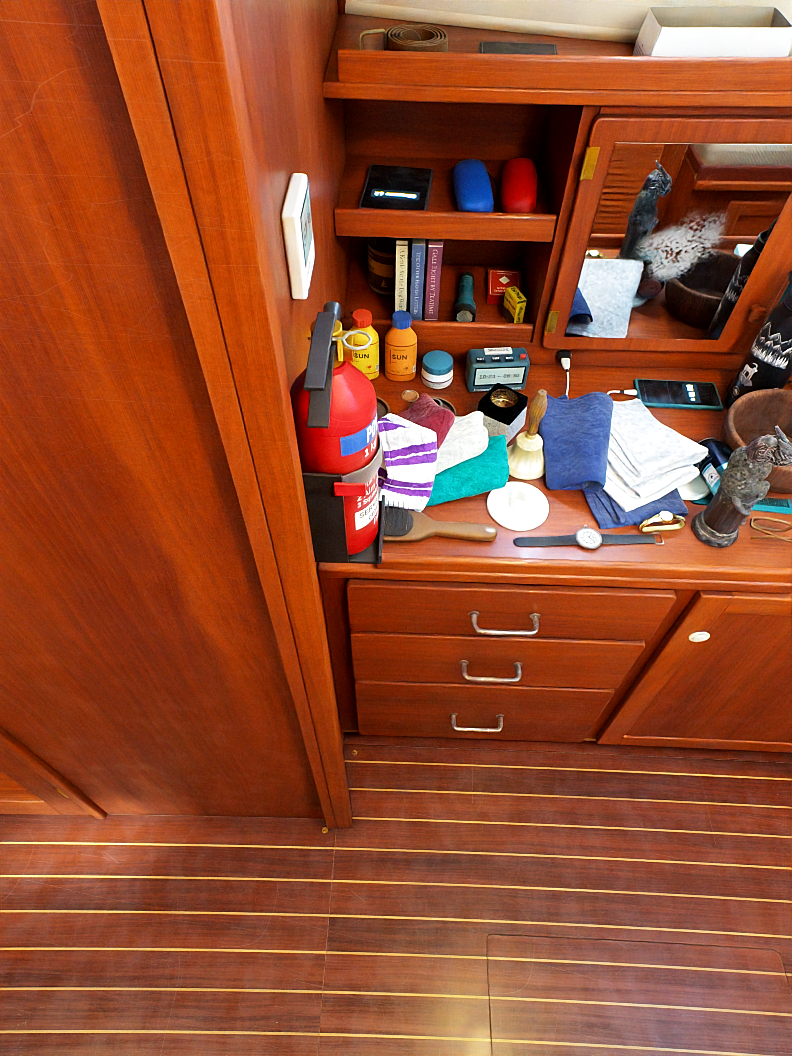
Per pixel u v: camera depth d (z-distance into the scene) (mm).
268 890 1445
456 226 1090
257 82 543
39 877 1457
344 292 1304
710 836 1531
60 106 367
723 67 899
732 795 1587
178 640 856
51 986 1343
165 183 376
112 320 473
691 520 1070
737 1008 1344
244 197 383
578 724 1442
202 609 792
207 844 1498
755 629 1110
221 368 478
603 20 1008
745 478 939
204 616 805
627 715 1401
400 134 1228
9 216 416
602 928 1416
